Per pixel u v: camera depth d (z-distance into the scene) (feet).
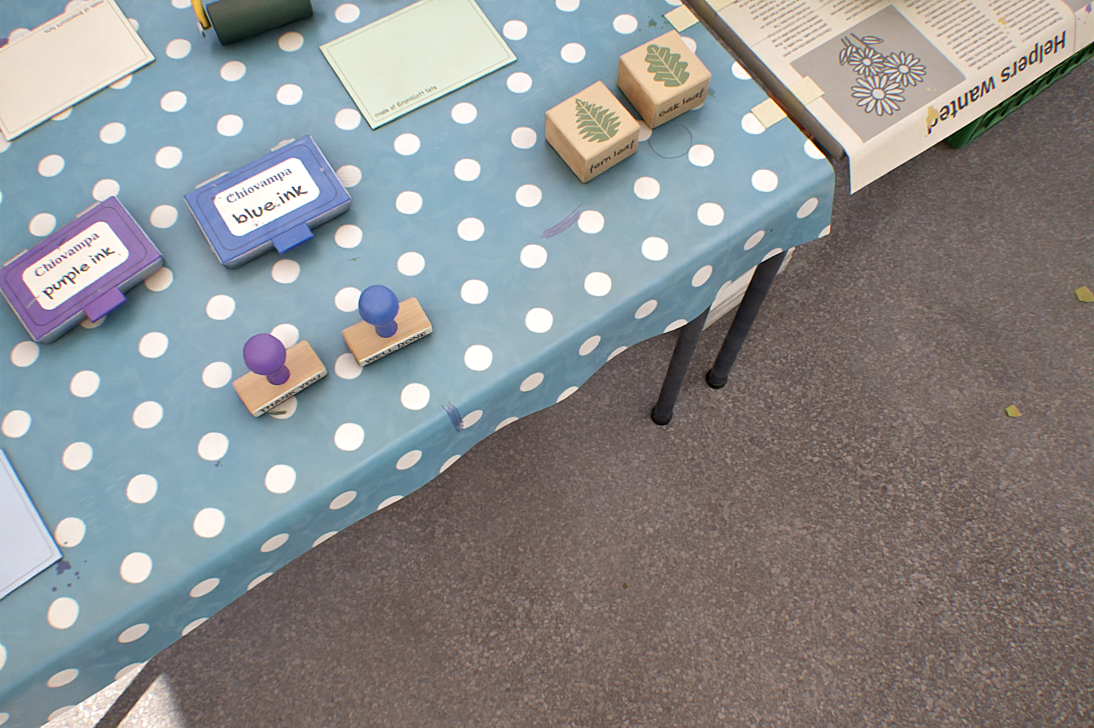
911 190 5.516
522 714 4.429
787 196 2.773
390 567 4.670
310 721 4.405
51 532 2.369
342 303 2.615
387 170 2.775
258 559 2.480
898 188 5.520
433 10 2.984
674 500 4.815
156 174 2.758
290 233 2.623
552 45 2.951
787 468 4.887
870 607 4.634
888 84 2.914
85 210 2.640
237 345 2.564
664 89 2.743
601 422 4.964
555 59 2.932
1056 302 5.262
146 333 2.573
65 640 2.277
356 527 4.741
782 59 2.943
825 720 4.439
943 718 4.447
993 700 4.479
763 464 4.893
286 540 2.493
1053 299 5.269
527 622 4.582
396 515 4.766
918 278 5.305
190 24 2.962
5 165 2.765
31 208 2.712
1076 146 5.652
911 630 4.596
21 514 2.376
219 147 2.795
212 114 2.838
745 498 4.825
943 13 3.023
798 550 4.731
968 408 5.023
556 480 4.844
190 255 2.662
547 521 4.765
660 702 4.457
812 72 2.927
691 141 2.828
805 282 5.286
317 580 4.643
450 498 4.802
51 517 2.383
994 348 5.153
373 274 2.649
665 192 2.762
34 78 2.872
